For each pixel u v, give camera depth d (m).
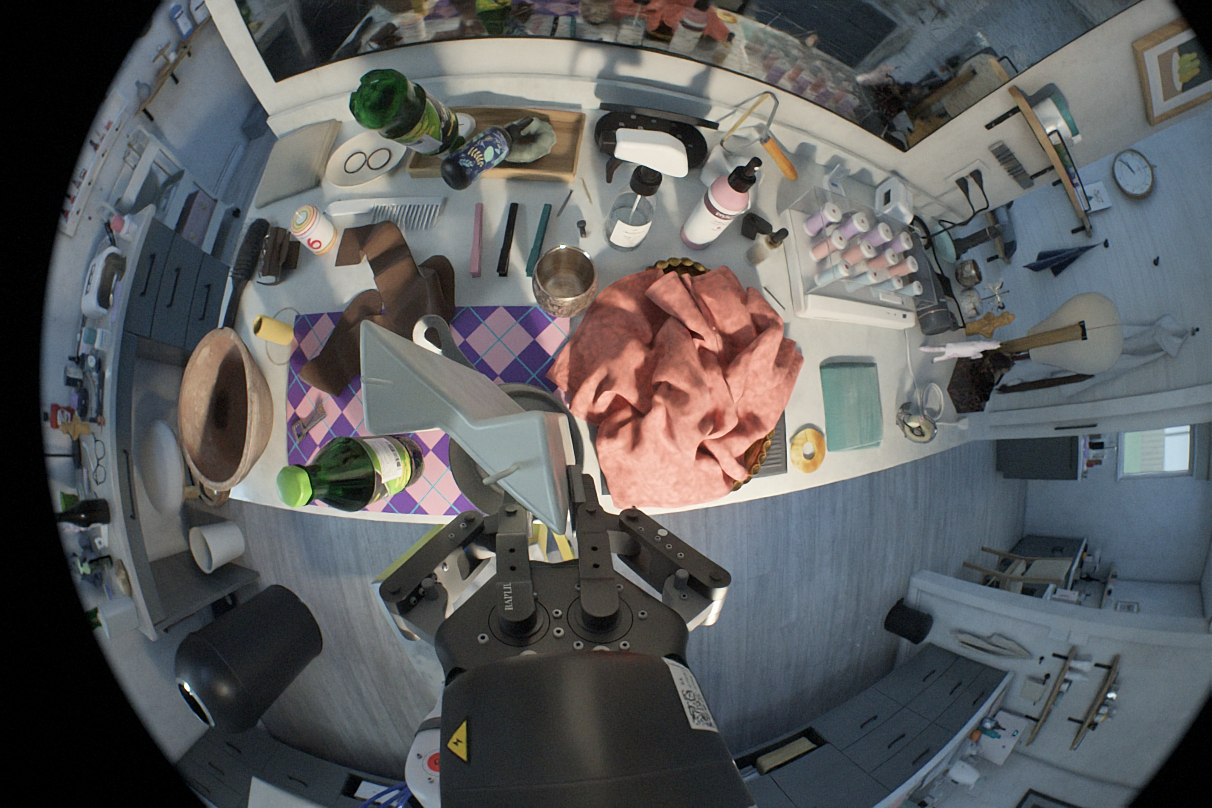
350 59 0.239
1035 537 2.265
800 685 1.390
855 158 0.596
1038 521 2.320
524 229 0.430
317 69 0.218
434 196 0.392
